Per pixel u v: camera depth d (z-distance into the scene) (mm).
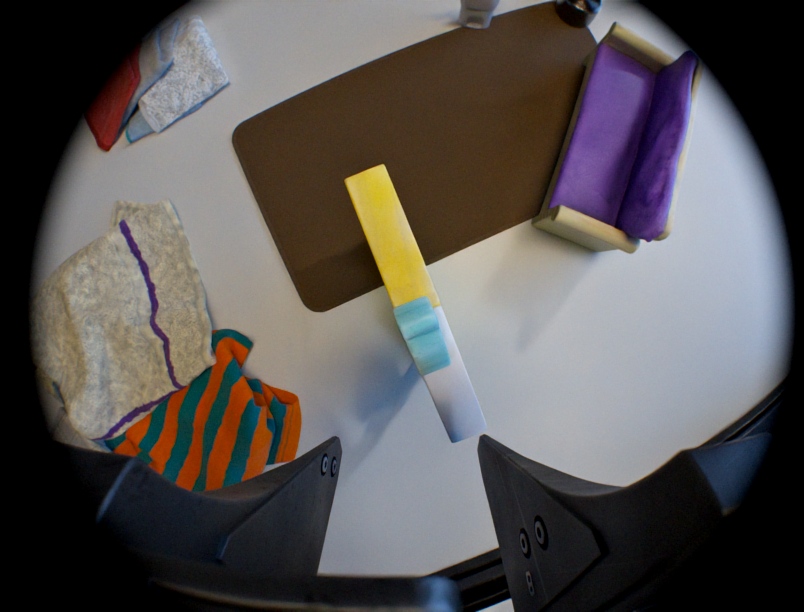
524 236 342
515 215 338
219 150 331
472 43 324
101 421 310
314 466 107
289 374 349
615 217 296
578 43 325
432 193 335
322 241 337
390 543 365
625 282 347
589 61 304
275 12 320
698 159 338
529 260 344
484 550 367
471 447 357
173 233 329
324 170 332
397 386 351
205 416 326
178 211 335
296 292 343
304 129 329
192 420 336
